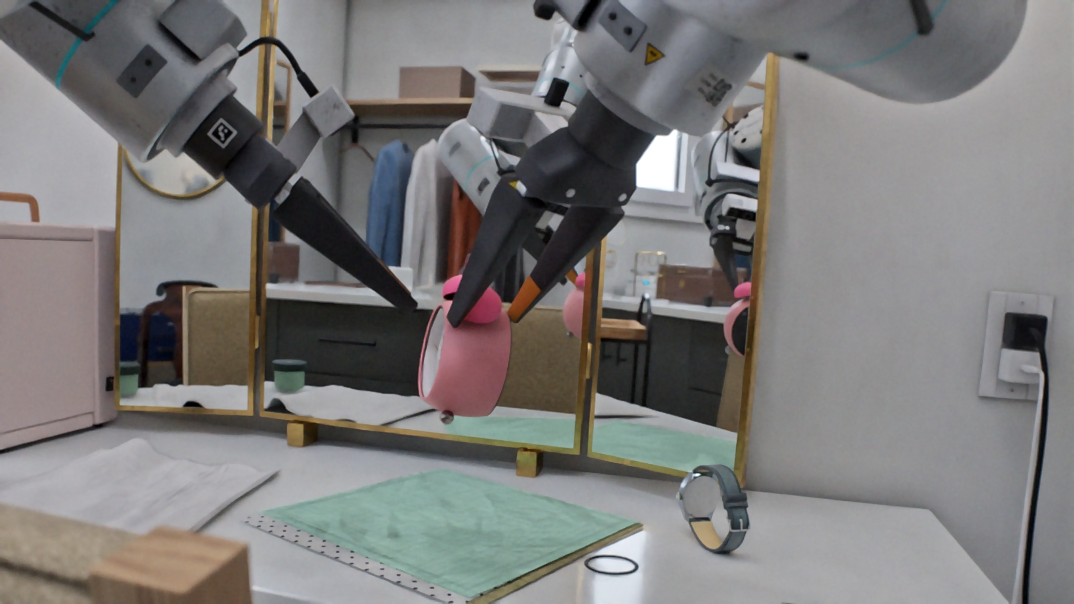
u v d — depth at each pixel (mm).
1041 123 805
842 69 321
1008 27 340
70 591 239
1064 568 840
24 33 460
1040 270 821
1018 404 840
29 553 245
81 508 708
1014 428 844
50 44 461
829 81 863
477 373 571
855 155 864
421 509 785
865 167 862
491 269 523
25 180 1181
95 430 1033
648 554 706
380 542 689
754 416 923
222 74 521
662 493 900
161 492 770
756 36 278
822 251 884
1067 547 837
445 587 603
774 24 261
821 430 903
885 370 877
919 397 870
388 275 558
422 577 619
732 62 418
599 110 467
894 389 877
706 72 418
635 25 416
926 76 340
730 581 650
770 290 904
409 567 638
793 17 256
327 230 532
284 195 512
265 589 588
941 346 858
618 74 429
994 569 863
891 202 858
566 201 493
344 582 611
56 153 1159
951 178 838
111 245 1030
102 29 460
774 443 919
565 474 962
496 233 507
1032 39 798
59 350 956
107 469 814
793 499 897
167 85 476
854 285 878
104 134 1131
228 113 514
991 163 824
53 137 1158
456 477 908
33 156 1172
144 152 501
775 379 912
